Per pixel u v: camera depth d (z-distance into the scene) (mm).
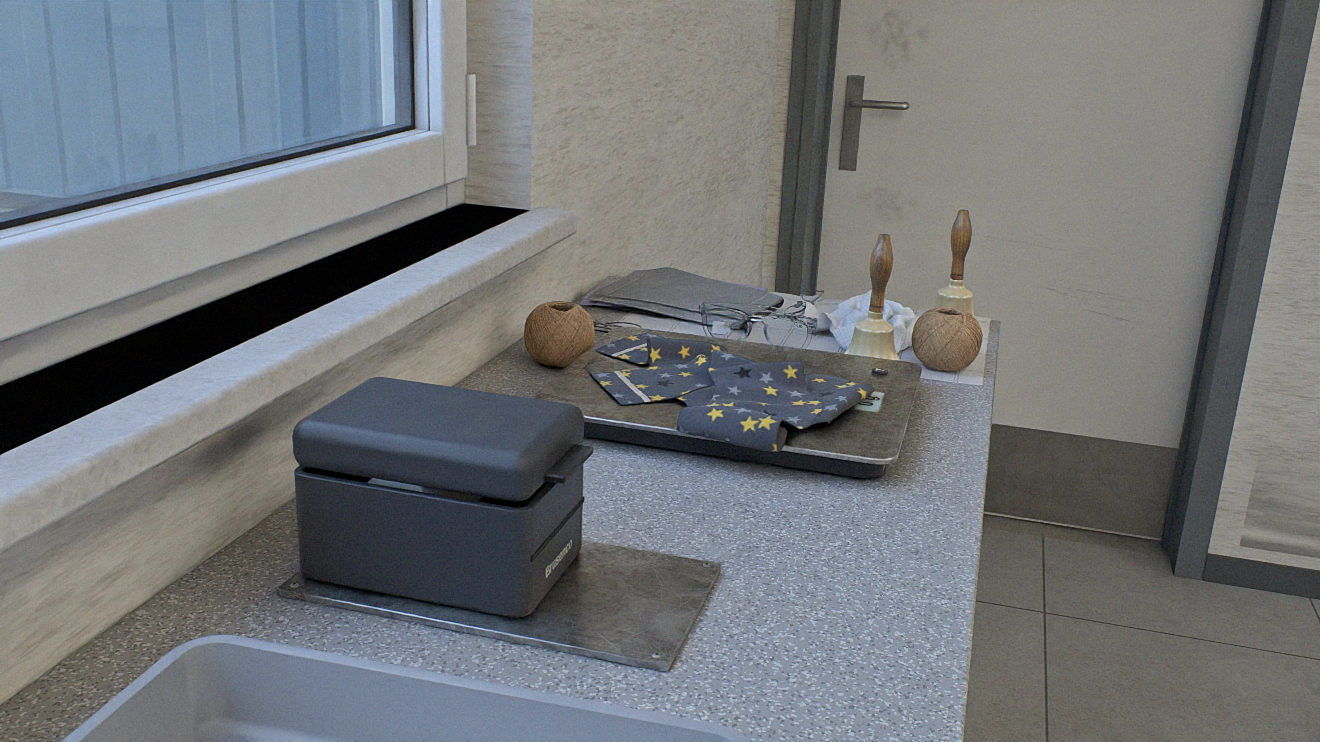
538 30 1406
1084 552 2996
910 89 2906
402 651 801
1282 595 2830
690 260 2249
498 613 833
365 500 834
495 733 672
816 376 1276
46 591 756
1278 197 2597
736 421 1089
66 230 822
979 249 2971
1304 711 2378
